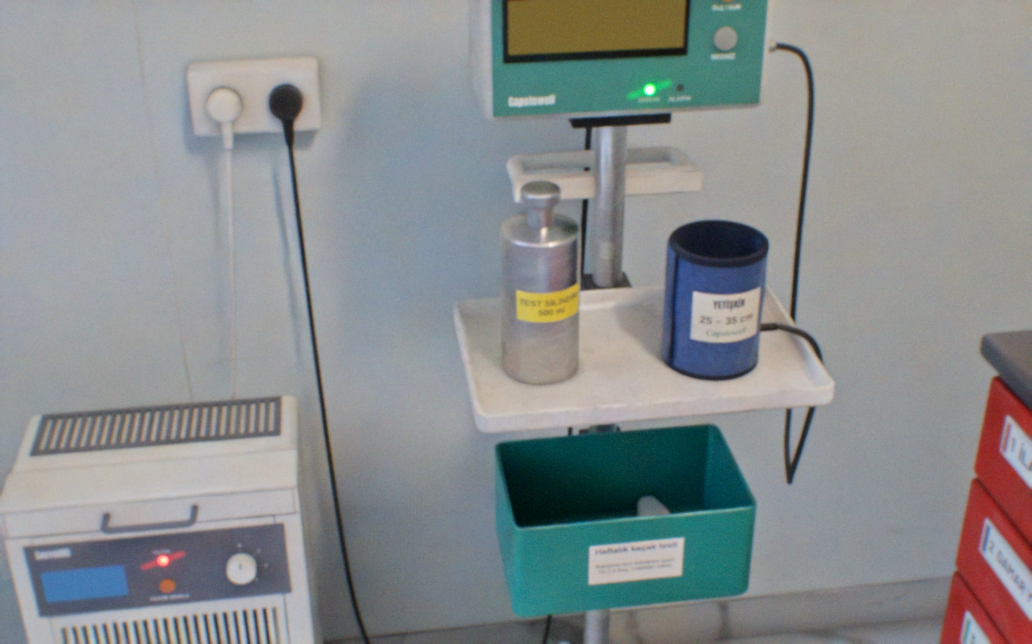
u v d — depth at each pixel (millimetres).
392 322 1765
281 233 1679
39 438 1629
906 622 2167
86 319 1696
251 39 1554
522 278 1221
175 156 1609
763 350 1332
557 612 1406
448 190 1685
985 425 1082
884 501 2045
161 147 1601
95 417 1670
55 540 1539
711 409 1228
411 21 1572
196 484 1549
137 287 1685
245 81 1538
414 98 1619
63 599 1579
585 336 1358
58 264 1654
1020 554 1042
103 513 1531
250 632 1649
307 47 1569
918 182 1782
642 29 1223
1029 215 1833
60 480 1556
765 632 2135
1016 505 1042
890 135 1741
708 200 1747
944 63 1703
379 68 1594
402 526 1930
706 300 1236
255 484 1549
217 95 1523
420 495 1908
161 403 1771
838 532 2062
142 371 1744
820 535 2059
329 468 1803
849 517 2051
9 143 1571
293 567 1610
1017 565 1044
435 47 1592
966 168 1782
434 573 1981
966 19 1678
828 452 1982
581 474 1522
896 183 1777
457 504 1926
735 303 1237
